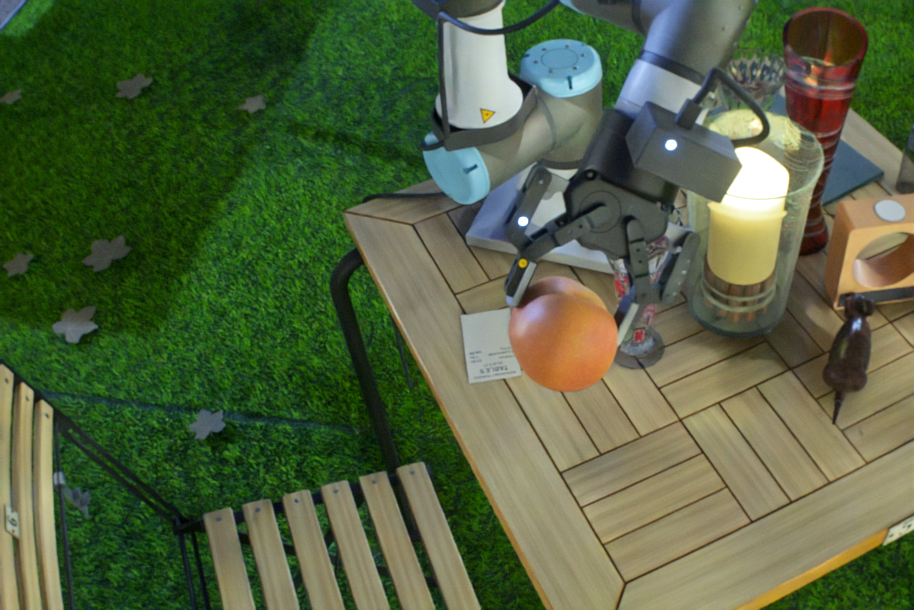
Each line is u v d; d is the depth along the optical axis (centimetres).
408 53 289.3
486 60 97.1
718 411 102.6
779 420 100.8
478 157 103.7
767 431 100.1
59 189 267.2
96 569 185.1
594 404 105.3
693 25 67.5
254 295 229.8
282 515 189.0
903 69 257.0
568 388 74.2
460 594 124.2
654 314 112.5
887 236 116.0
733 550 91.7
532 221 122.1
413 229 126.7
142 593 180.6
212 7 325.1
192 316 226.5
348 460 194.9
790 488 95.3
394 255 124.0
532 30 289.8
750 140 69.2
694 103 62.7
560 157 114.5
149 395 213.4
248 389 211.1
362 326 219.2
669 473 98.4
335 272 131.2
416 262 122.7
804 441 98.6
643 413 103.7
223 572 125.4
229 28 312.9
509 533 97.3
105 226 254.2
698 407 103.2
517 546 95.6
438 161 107.4
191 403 210.4
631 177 69.9
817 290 111.8
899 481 93.9
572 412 104.9
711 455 99.1
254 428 203.9
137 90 293.5
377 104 273.9
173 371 216.9
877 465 95.5
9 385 103.9
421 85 277.2
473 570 176.5
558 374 72.9
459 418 106.2
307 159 261.3
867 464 95.9
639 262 74.2
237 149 268.5
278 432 202.5
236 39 308.3
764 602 89.6
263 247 240.4
